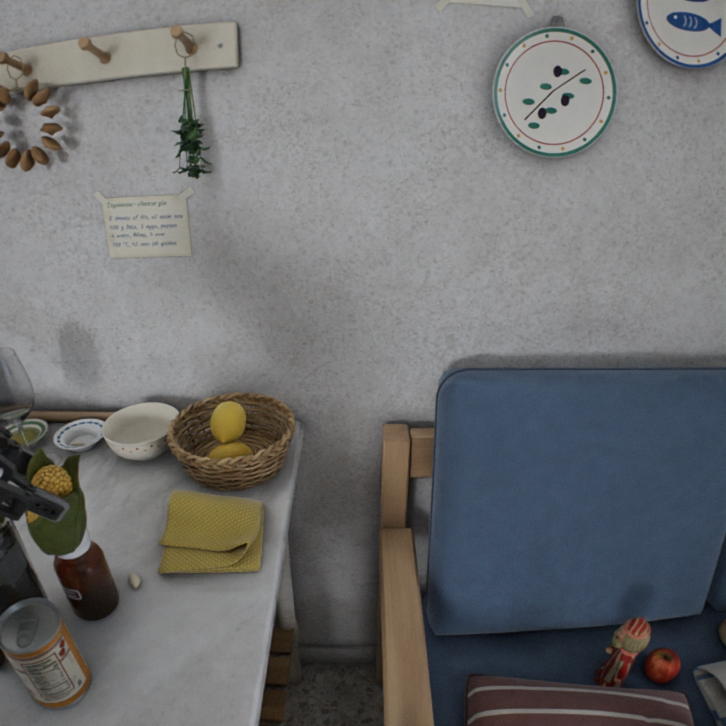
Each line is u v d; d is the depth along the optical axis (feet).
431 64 2.515
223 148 2.721
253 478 2.884
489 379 2.856
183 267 3.022
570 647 3.242
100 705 1.710
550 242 2.917
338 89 2.582
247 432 3.281
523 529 3.012
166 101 2.607
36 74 2.475
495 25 2.415
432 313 3.126
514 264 2.981
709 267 2.944
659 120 2.583
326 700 4.291
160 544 2.361
